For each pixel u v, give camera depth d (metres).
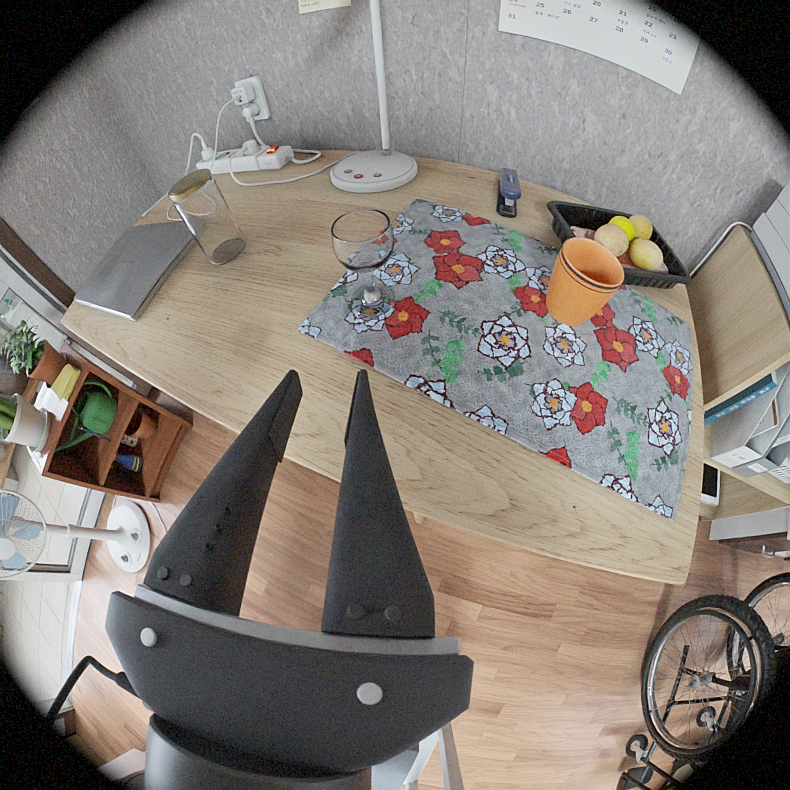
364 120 0.464
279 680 0.051
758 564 0.688
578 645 0.738
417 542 0.918
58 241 0.495
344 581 0.076
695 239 0.376
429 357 0.320
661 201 0.362
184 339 0.355
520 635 0.779
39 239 0.422
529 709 0.658
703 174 0.261
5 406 0.364
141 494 0.889
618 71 0.202
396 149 0.515
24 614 0.654
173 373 0.336
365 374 0.148
